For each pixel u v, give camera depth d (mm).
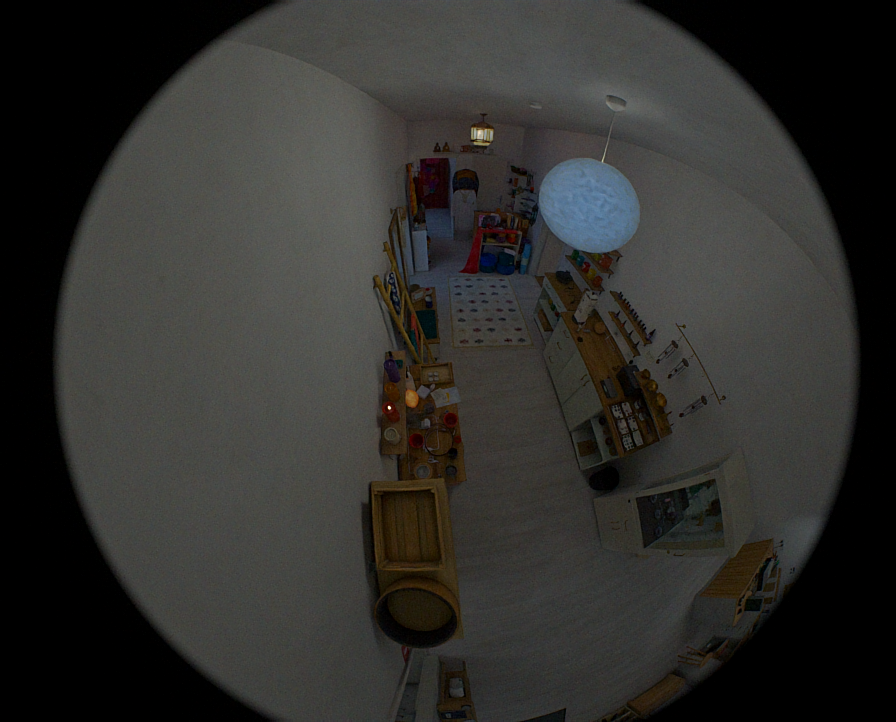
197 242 157
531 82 481
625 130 757
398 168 2161
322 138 437
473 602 1445
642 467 1703
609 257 1937
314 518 427
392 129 1533
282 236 393
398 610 544
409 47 212
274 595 176
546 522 1951
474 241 4041
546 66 283
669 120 265
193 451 155
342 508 595
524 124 2325
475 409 2723
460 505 2085
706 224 772
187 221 123
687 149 416
